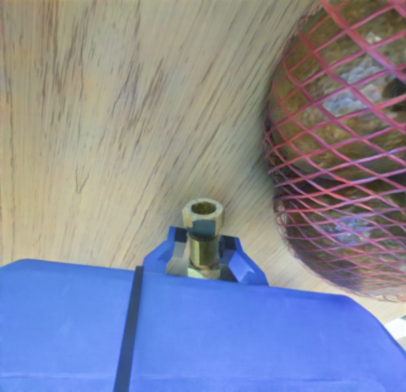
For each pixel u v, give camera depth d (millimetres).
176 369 59
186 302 78
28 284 68
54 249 163
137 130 112
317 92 55
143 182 130
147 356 60
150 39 90
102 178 128
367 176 66
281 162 124
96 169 124
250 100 104
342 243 71
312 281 195
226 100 104
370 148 54
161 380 58
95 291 72
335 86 51
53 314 63
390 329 500
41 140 114
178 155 120
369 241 65
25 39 89
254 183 132
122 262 174
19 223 147
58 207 140
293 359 71
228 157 122
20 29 87
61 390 51
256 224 152
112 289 75
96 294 72
